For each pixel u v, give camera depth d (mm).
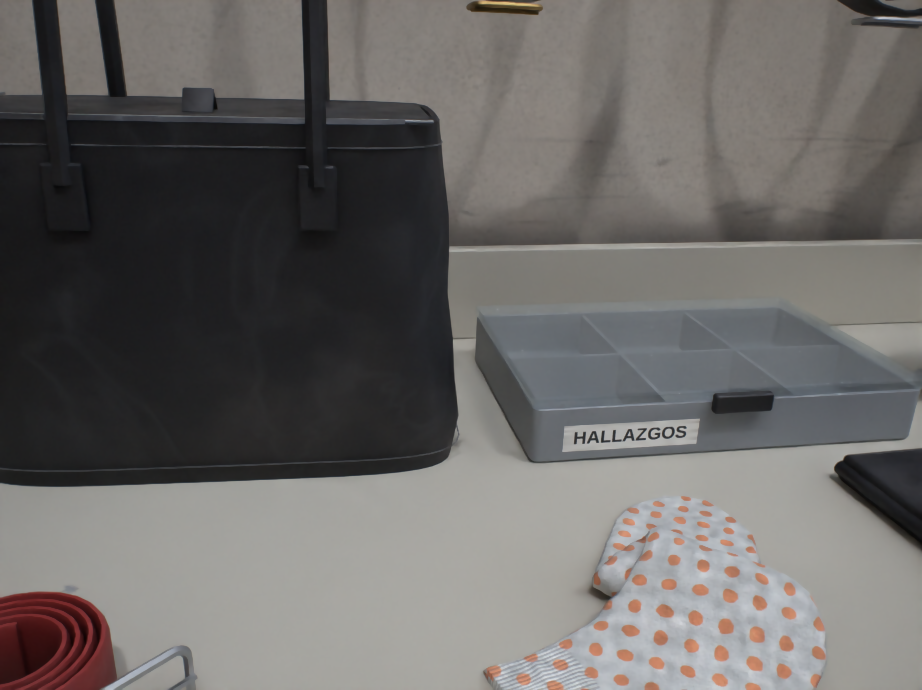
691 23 700
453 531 447
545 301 726
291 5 639
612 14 686
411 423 489
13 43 615
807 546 444
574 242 752
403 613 383
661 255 731
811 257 759
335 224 433
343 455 491
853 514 476
